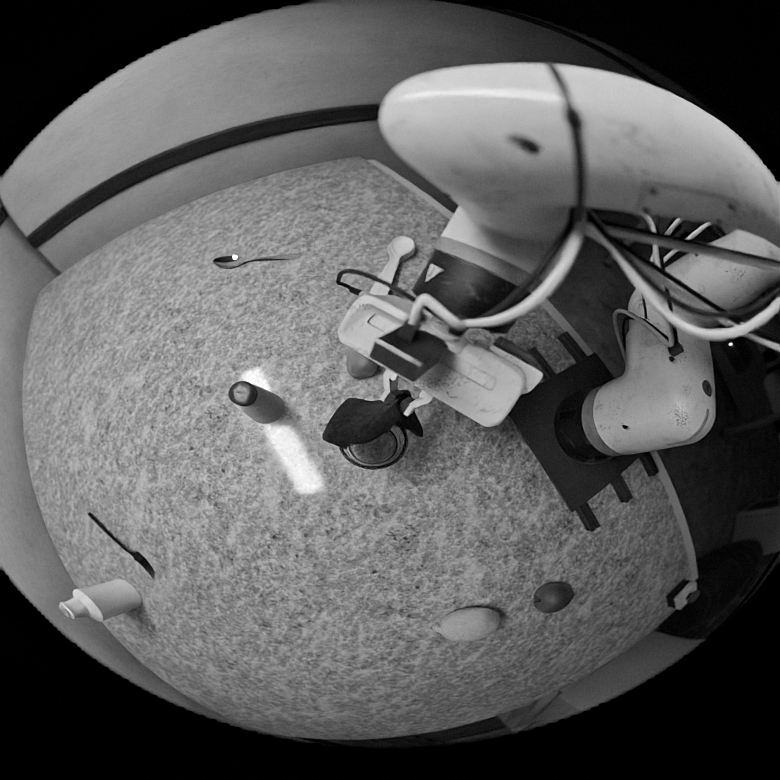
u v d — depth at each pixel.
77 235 0.683
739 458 1.200
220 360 0.513
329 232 0.655
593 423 0.373
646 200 0.084
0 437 0.329
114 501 0.387
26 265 0.532
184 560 0.361
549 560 0.390
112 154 0.478
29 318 0.572
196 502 0.409
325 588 0.366
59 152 0.275
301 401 0.491
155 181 0.713
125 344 0.519
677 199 0.072
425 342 0.237
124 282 0.590
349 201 0.713
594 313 1.579
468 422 0.488
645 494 0.434
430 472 0.453
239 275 0.595
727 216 0.061
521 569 0.385
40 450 0.397
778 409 1.271
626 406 0.307
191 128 0.576
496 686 0.252
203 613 0.316
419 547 0.403
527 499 0.437
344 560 0.390
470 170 0.109
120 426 0.448
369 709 0.218
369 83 0.645
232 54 0.302
